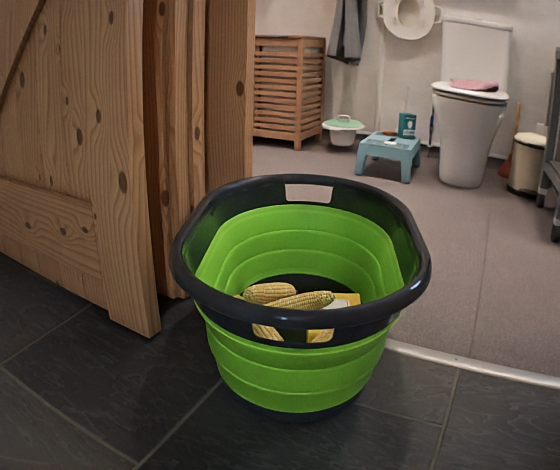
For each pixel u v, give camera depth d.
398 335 0.943
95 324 0.931
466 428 0.681
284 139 2.419
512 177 1.898
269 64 2.318
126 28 0.652
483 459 0.611
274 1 2.527
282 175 1.065
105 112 0.733
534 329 0.944
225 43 1.006
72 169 0.864
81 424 0.660
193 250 0.774
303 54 2.207
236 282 1.007
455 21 1.978
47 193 0.911
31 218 0.982
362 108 2.545
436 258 1.286
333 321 0.546
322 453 0.648
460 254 1.314
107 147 0.758
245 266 1.041
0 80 0.889
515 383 0.777
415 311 1.029
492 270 1.220
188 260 0.737
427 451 0.642
